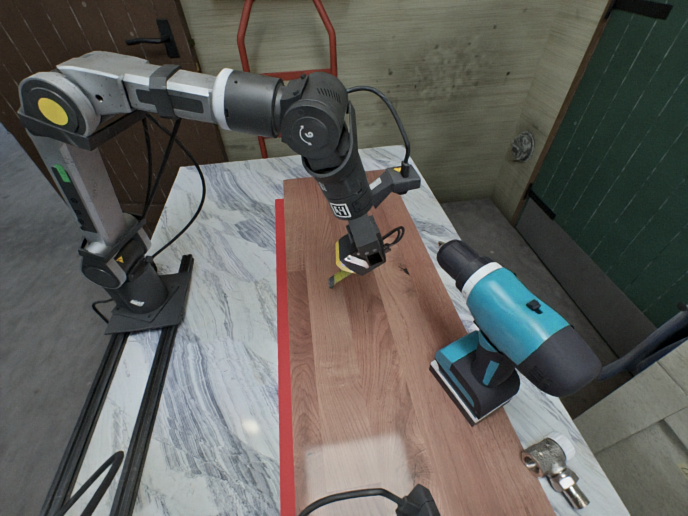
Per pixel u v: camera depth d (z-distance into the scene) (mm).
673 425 536
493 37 1418
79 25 1074
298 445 462
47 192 2273
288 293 658
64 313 1525
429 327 592
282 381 532
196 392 524
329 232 788
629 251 1180
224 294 666
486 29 1393
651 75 1041
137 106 325
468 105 1619
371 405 498
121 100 317
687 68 943
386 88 1511
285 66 1393
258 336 593
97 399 501
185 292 640
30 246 1871
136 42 1039
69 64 304
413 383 520
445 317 606
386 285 665
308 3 1251
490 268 376
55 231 1962
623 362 759
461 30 1383
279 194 915
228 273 707
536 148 1598
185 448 467
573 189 1401
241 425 486
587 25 1247
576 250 1420
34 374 1313
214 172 1012
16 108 1301
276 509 414
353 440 465
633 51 1088
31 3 1040
